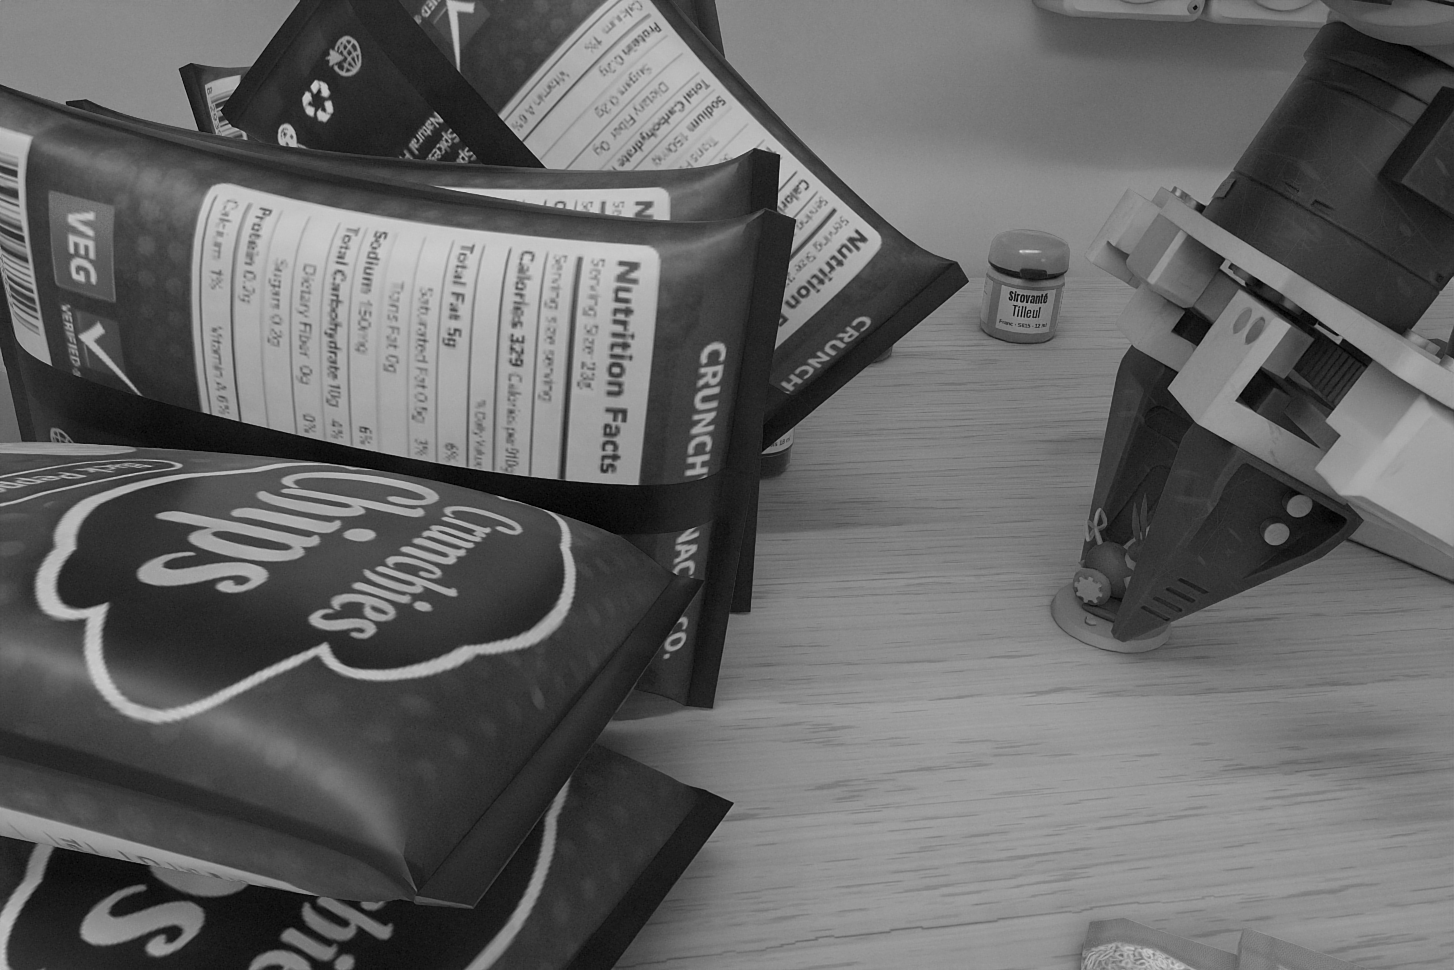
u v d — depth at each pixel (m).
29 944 0.155
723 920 0.221
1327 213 0.249
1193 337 0.301
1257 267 0.256
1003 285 0.498
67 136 0.220
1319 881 0.236
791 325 0.297
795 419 0.320
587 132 0.281
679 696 0.272
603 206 0.254
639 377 0.218
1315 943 0.221
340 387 0.222
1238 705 0.287
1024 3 0.543
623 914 0.193
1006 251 0.493
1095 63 0.561
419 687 0.141
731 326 0.219
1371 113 0.243
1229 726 0.279
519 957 0.174
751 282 0.218
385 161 0.273
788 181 0.284
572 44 0.275
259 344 0.221
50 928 0.157
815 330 0.298
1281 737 0.276
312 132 0.304
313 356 0.220
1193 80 0.572
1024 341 0.505
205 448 0.238
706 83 0.281
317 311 0.216
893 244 0.291
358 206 0.220
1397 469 0.209
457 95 0.286
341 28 0.293
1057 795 0.256
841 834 0.242
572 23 0.274
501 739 0.146
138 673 0.135
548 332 0.214
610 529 0.235
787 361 0.303
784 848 0.238
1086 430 0.429
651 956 0.213
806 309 0.294
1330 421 0.227
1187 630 0.315
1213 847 0.243
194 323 0.223
